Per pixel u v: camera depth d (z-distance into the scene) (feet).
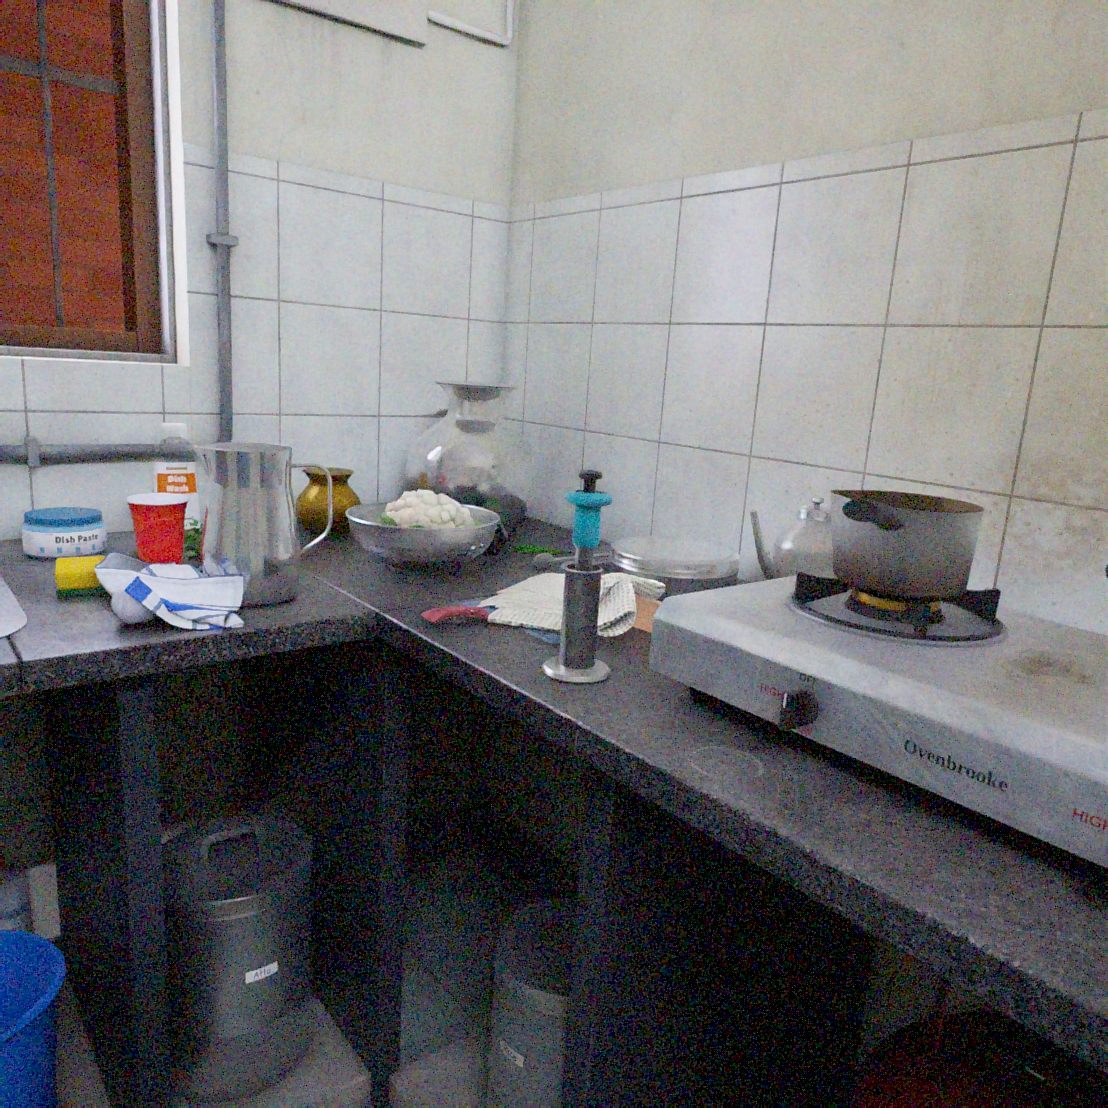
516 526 5.644
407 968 5.386
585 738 2.595
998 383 3.436
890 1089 2.638
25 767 4.705
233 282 4.822
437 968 5.402
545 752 6.093
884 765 2.237
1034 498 3.369
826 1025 3.968
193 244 4.653
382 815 3.988
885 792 2.292
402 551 4.025
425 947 5.587
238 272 4.828
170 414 4.764
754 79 4.225
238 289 4.847
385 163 5.241
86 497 4.591
